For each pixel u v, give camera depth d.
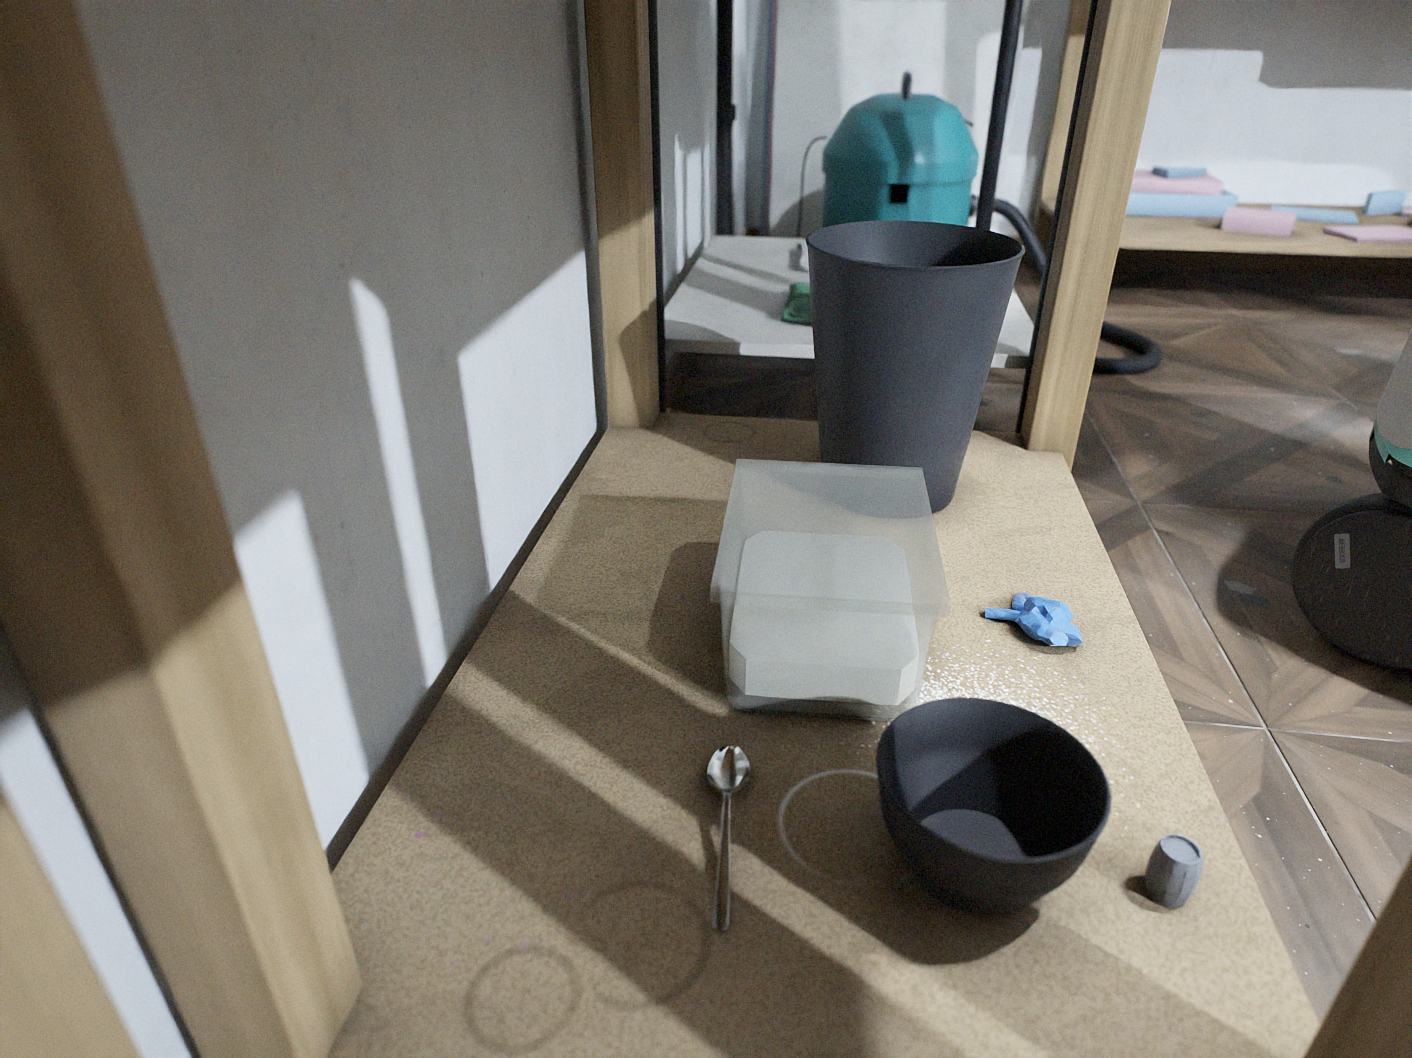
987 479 1.010
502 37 0.768
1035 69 2.366
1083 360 1.018
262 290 0.476
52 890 0.277
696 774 0.616
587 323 1.088
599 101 0.958
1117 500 1.316
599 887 0.536
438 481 0.706
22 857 0.266
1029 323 1.318
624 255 1.033
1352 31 2.235
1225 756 0.861
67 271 0.266
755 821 0.581
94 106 0.272
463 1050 0.452
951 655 0.732
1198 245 1.999
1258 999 0.477
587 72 1.015
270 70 0.469
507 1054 0.450
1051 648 0.741
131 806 0.352
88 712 0.330
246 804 0.370
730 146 1.758
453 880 0.540
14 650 0.344
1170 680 0.959
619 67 0.940
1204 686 0.951
